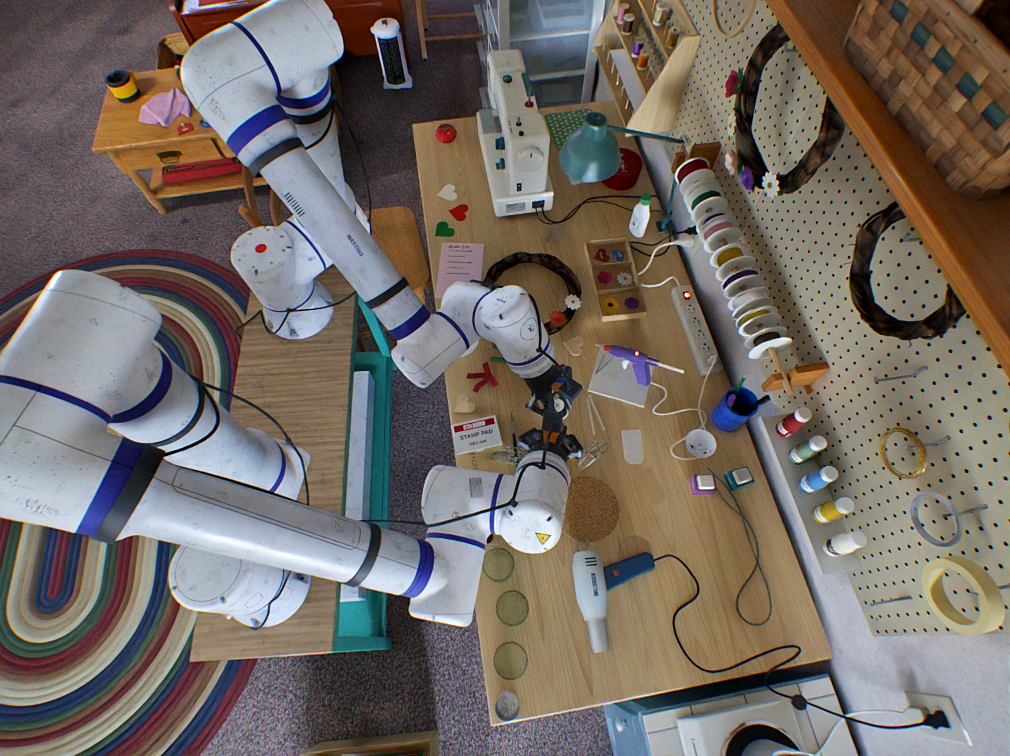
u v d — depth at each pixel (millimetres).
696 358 1431
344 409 1469
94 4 3519
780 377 1013
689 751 1065
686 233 1499
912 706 928
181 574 1015
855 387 943
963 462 749
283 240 1367
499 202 1600
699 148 1257
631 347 1330
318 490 1372
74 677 1790
